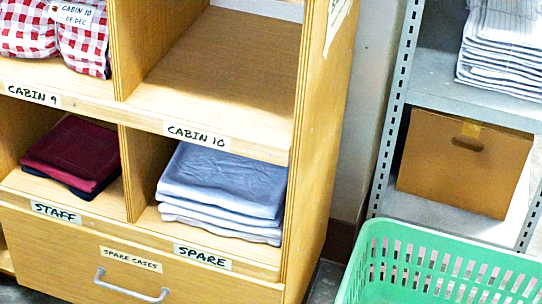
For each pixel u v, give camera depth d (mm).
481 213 2033
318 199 1584
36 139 1654
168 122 1254
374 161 2019
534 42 1660
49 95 1307
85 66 1333
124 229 1478
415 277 1799
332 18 1188
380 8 1486
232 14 1562
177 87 1330
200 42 1461
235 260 1425
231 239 1465
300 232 1446
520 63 1768
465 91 1751
